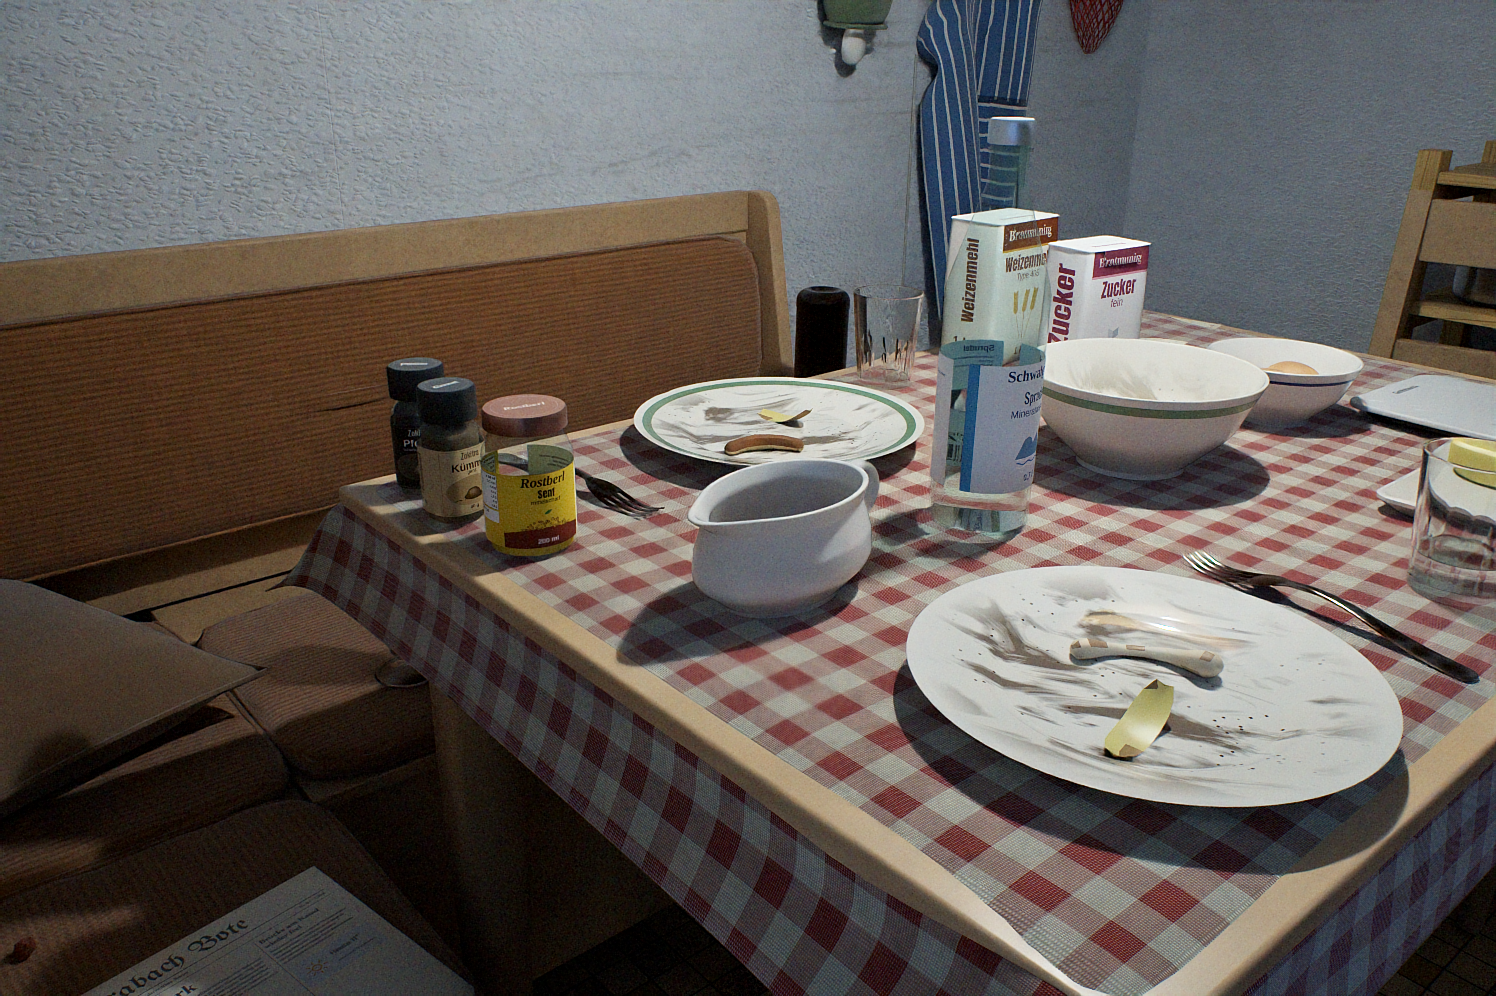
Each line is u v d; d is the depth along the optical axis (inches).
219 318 53.33
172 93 52.44
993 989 19.45
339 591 37.91
